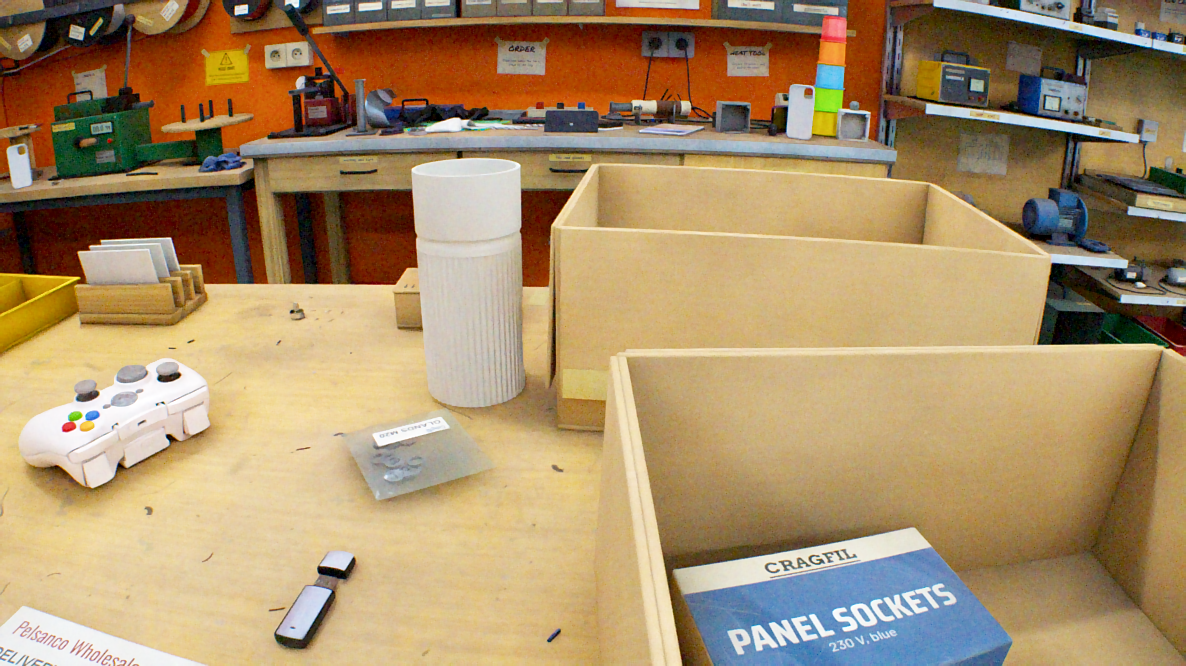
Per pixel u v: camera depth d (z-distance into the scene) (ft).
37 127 6.750
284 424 1.693
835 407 1.037
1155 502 1.027
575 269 1.534
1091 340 6.888
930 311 1.481
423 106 7.296
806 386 1.021
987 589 1.135
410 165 6.054
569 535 1.336
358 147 5.939
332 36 7.399
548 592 1.189
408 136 5.942
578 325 1.575
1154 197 6.307
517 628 1.107
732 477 1.077
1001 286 1.443
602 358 1.595
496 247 1.670
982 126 7.409
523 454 1.600
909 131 7.491
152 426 1.494
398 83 7.601
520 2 6.740
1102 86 7.094
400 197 8.105
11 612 1.001
